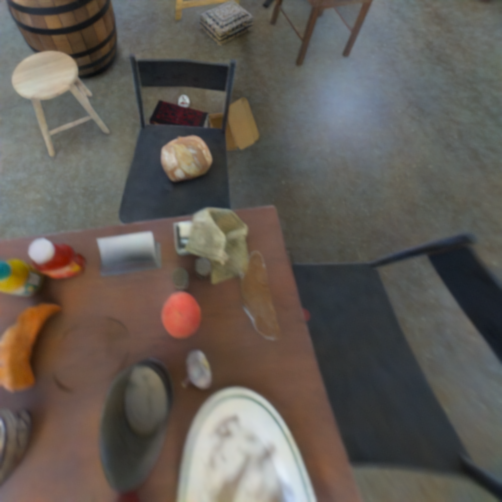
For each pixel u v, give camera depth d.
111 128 1.921
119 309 0.771
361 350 0.986
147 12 2.530
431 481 1.233
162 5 2.583
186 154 1.226
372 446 0.902
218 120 1.969
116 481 0.510
